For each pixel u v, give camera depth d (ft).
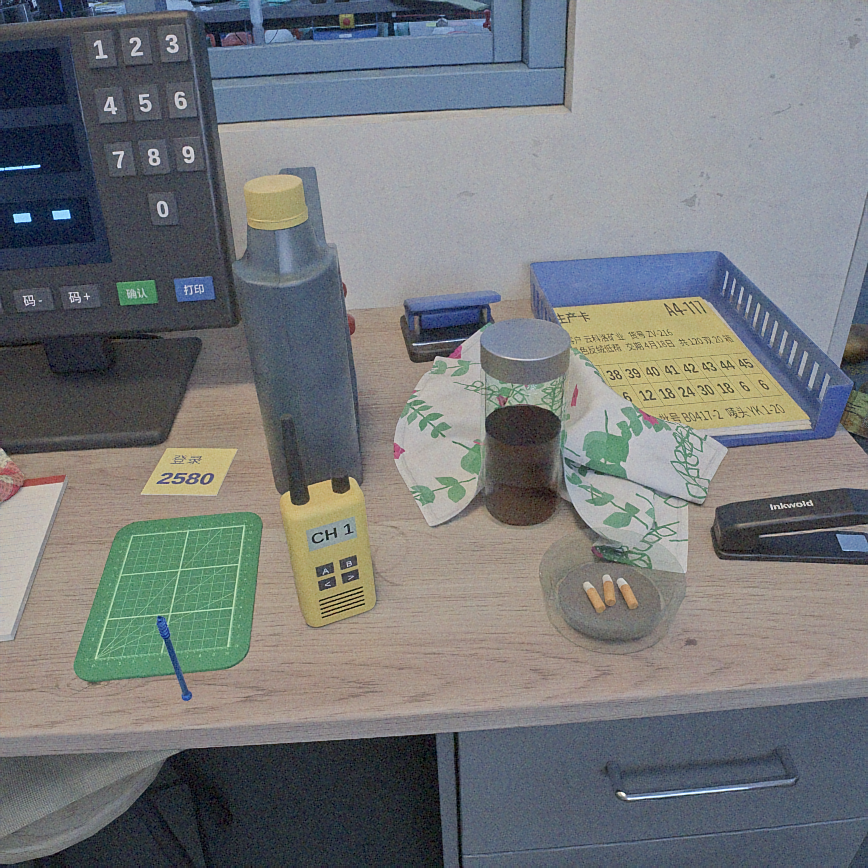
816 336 3.756
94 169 2.535
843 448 2.555
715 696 1.830
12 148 2.488
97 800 2.553
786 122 3.181
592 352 3.070
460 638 1.974
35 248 2.624
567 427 2.478
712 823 2.295
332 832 4.128
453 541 2.267
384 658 1.931
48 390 2.943
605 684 1.841
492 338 2.070
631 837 2.310
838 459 2.508
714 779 2.160
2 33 2.355
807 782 2.203
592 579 2.064
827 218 3.423
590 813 2.219
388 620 2.031
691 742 2.052
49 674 1.920
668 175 3.284
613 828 2.274
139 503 2.462
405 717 1.807
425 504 2.401
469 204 3.312
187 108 2.465
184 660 1.932
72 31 2.364
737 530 2.105
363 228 3.346
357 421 2.727
